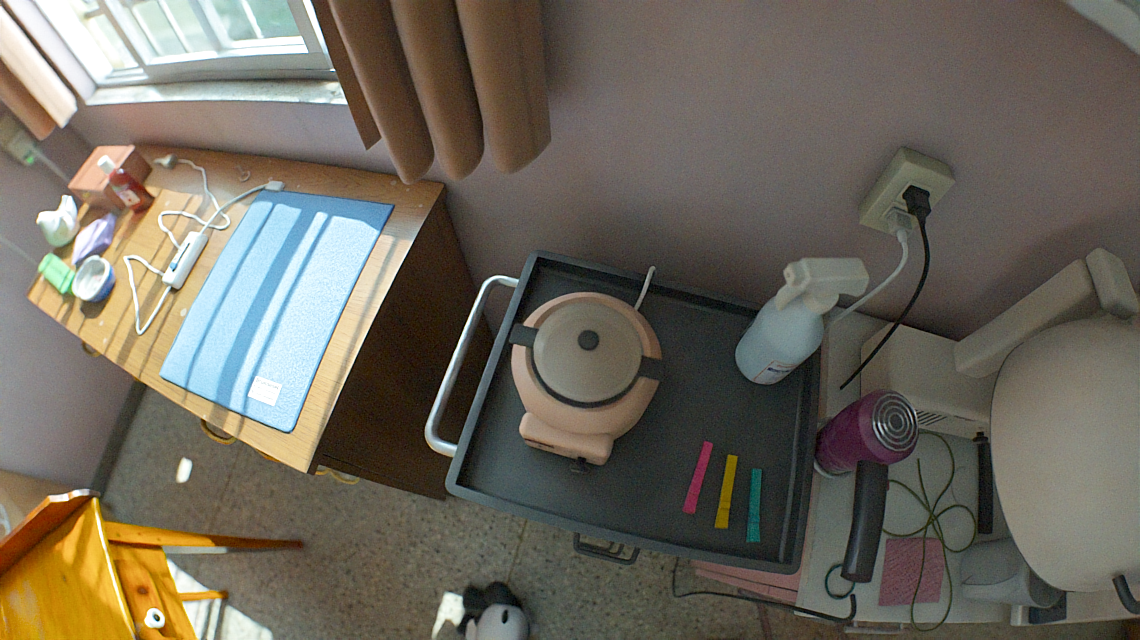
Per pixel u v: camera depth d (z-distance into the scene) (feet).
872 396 1.396
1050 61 0.849
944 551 1.661
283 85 2.011
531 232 2.558
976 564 1.631
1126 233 1.142
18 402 2.500
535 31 1.189
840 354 2.184
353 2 0.922
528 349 1.566
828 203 1.748
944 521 1.754
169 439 4.029
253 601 3.344
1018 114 1.051
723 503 1.606
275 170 2.393
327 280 1.982
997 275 1.700
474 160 1.529
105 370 3.634
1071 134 0.990
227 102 2.070
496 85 1.217
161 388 1.728
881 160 1.466
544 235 2.551
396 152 1.380
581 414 1.459
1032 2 0.746
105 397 3.653
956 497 1.807
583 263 2.013
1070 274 1.131
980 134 1.187
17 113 1.653
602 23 1.348
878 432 1.320
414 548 3.755
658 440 1.750
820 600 1.629
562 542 3.841
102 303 1.940
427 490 3.273
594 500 1.639
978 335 1.652
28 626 1.132
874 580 1.652
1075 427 0.798
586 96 1.643
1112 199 1.074
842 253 1.979
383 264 2.074
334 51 1.236
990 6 0.827
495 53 1.126
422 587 3.590
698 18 1.241
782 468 1.693
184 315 1.921
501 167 1.519
